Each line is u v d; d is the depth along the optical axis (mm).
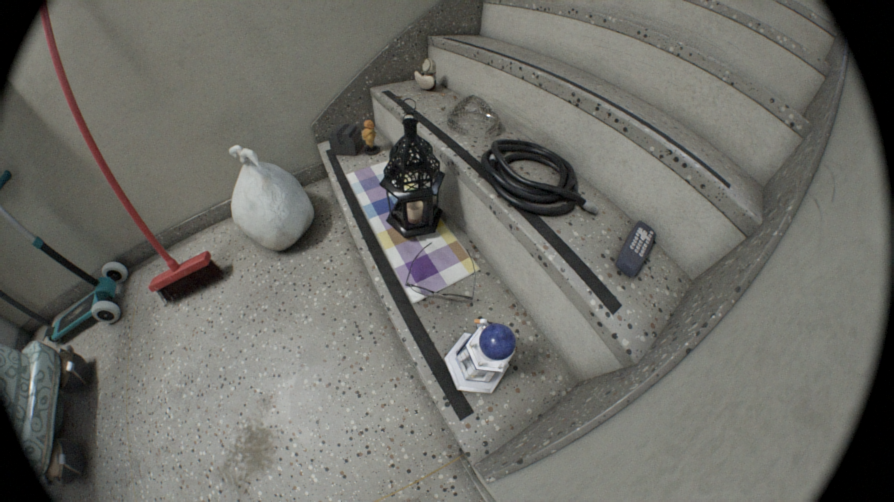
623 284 350
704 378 140
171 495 294
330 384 552
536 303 466
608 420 218
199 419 441
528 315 501
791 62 193
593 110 424
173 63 429
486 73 646
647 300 331
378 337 635
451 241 615
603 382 312
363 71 787
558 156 538
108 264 580
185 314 620
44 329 415
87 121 330
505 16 718
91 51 232
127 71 347
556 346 450
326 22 605
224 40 480
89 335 488
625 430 175
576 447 213
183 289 628
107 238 571
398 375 577
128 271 693
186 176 680
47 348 254
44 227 335
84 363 383
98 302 479
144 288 656
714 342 167
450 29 803
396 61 816
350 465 438
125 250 655
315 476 413
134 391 432
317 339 621
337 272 754
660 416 151
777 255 147
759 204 246
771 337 95
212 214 834
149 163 558
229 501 334
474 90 728
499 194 459
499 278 556
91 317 533
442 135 604
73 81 234
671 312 316
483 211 517
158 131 521
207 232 841
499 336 283
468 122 659
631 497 95
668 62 382
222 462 390
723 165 313
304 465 425
